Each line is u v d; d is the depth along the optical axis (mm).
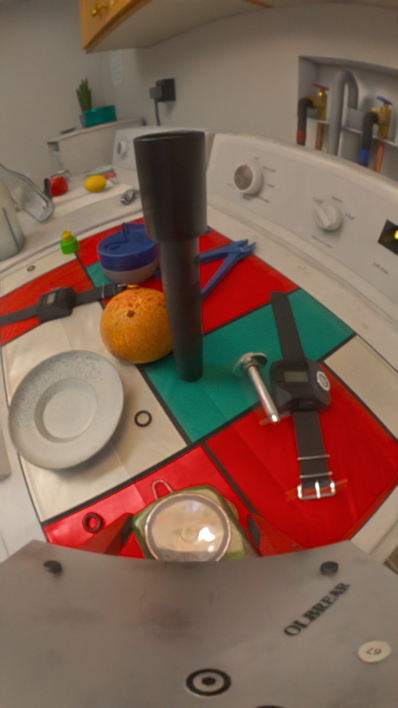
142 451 219
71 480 201
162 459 214
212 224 459
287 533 172
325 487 192
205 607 50
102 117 889
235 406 242
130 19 277
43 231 550
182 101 721
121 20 273
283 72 379
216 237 425
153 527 153
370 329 295
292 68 353
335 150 369
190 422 234
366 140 295
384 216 285
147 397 250
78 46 722
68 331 307
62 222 568
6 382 264
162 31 414
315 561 69
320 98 340
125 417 238
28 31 412
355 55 215
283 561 73
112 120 934
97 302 336
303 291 336
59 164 1336
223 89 555
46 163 1306
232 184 498
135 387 257
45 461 195
